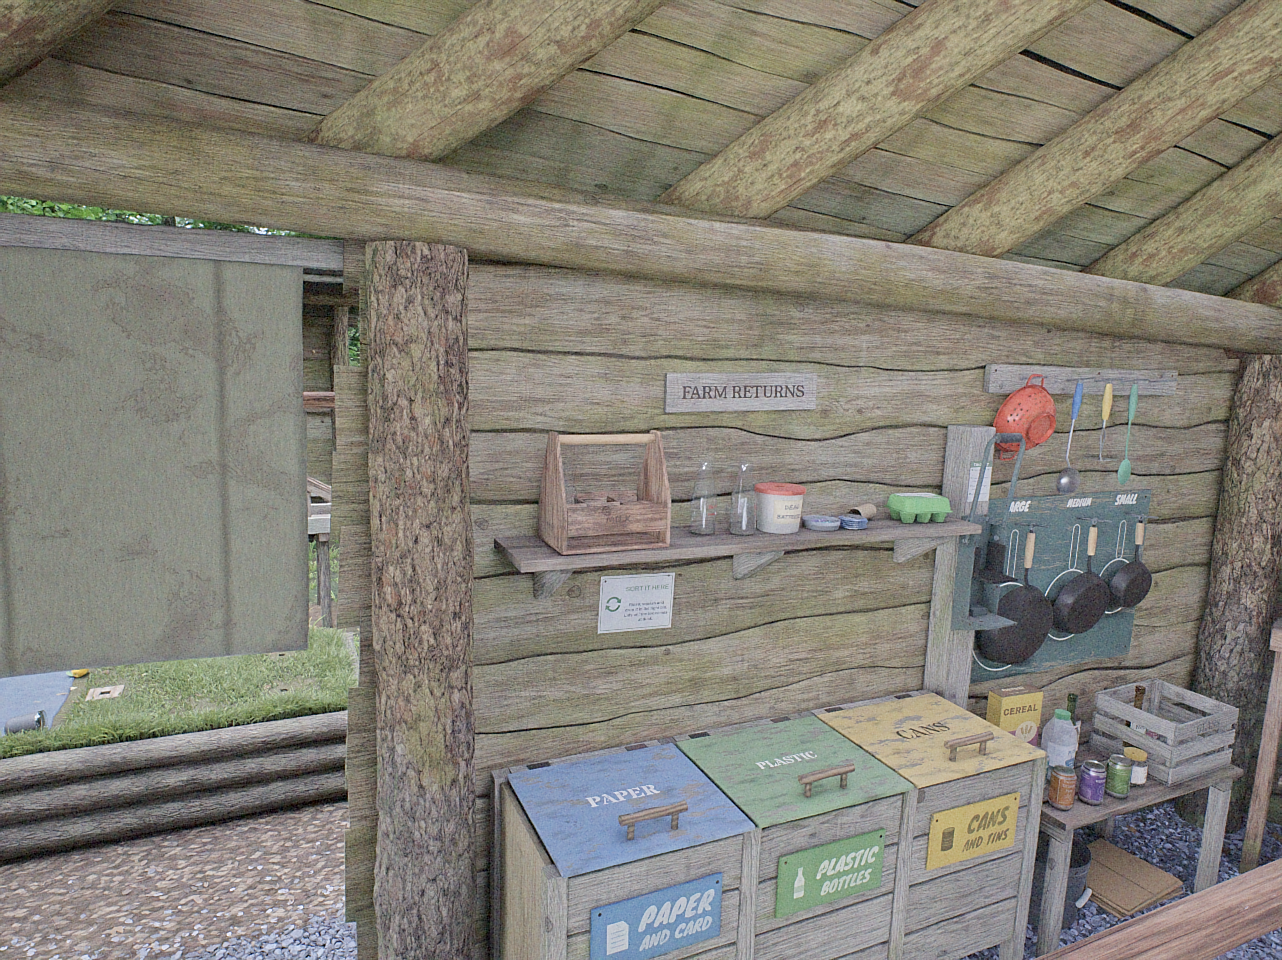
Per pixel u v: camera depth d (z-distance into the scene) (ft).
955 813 6.624
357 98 5.188
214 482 5.637
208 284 5.460
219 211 4.727
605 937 5.366
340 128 5.238
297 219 4.900
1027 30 4.752
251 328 5.612
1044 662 9.225
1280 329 9.072
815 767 6.550
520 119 5.898
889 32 5.193
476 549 6.283
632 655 7.043
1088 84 6.187
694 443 6.955
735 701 7.594
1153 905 8.817
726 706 7.552
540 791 6.051
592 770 6.380
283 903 8.328
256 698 10.319
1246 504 9.652
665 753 6.688
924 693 8.183
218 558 5.694
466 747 5.849
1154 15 5.559
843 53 5.599
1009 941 7.292
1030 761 6.975
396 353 5.156
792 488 6.810
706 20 5.188
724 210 6.302
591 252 5.649
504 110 4.922
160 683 10.690
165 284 5.364
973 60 4.945
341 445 5.842
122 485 5.409
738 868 5.791
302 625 5.928
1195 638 10.510
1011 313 7.491
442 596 5.513
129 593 5.490
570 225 5.496
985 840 6.837
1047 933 7.823
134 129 4.425
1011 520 8.630
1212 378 9.827
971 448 7.799
